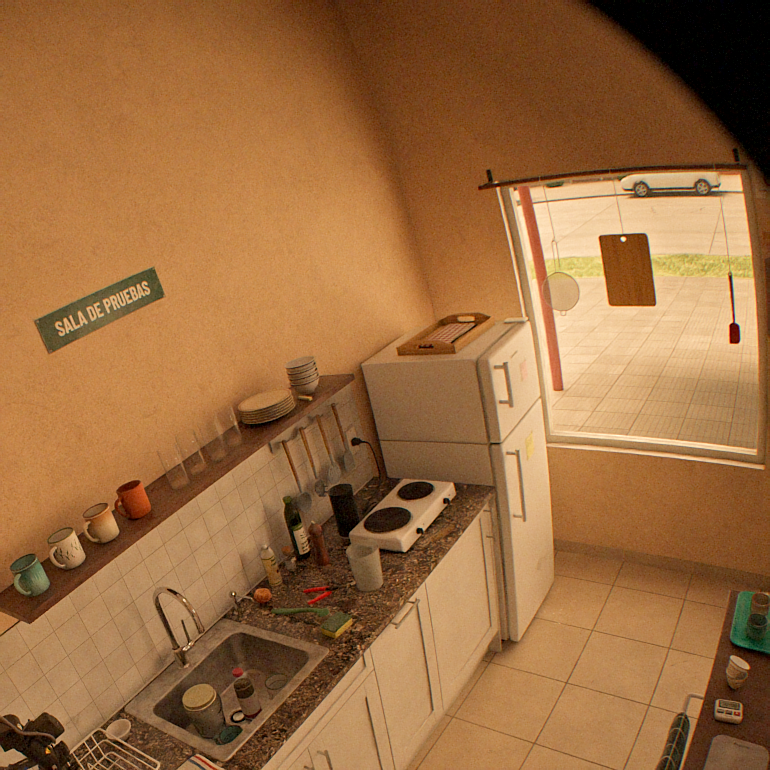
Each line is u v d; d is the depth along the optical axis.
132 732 2.098
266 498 2.477
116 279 1.871
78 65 1.593
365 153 2.485
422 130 2.413
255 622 2.333
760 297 1.769
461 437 2.471
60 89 1.585
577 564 3.178
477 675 2.881
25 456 1.820
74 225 1.739
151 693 2.225
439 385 2.398
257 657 2.333
